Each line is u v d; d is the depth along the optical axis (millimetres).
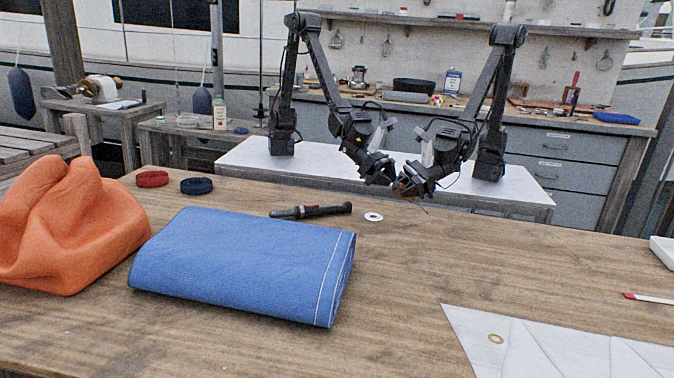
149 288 835
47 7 3587
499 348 783
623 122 2333
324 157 1690
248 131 2984
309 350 744
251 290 801
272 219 997
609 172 2403
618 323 882
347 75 3137
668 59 4531
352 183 1491
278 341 759
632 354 790
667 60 4481
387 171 1120
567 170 2447
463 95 2952
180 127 2949
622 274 1068
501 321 856
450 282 976
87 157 955
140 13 4819
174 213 1202
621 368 753
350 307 864
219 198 1321
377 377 699
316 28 1301
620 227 2588
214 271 825
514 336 815
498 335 813
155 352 716
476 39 2862
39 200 888
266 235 928
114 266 940
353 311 852
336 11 2840
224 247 880
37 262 791
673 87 2284
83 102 3129
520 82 2851
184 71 4338
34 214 853
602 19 2671
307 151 1750
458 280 986
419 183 1014
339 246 902
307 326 801
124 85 4645
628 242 1241
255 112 4526
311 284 797
